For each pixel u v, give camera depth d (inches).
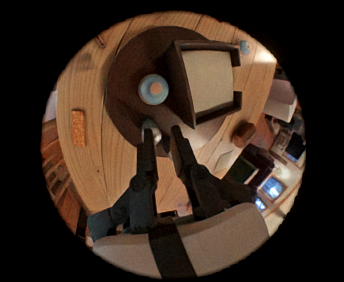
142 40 4.94
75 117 6.66
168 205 25.07
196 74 6.38
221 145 18.21
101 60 5.42
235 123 16.37
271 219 102.71
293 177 89.53
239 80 11.50
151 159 2.11
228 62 6.35
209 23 5.54
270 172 50.88
